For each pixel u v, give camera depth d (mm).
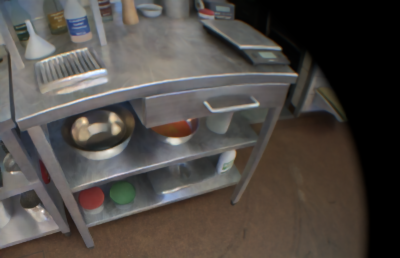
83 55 597
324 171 1194
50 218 1271
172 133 915
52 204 1113
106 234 1385
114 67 579
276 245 1139
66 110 566
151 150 933
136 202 1197
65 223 1283
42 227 1330
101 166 949
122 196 1146
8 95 698
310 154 1270
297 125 1381
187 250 1257
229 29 537
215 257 1208
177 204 1363
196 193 1155
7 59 815
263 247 1157
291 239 1122
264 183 1287
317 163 1231
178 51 573
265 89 548
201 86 544
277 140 1373
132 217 1390
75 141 911
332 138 1259
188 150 902
